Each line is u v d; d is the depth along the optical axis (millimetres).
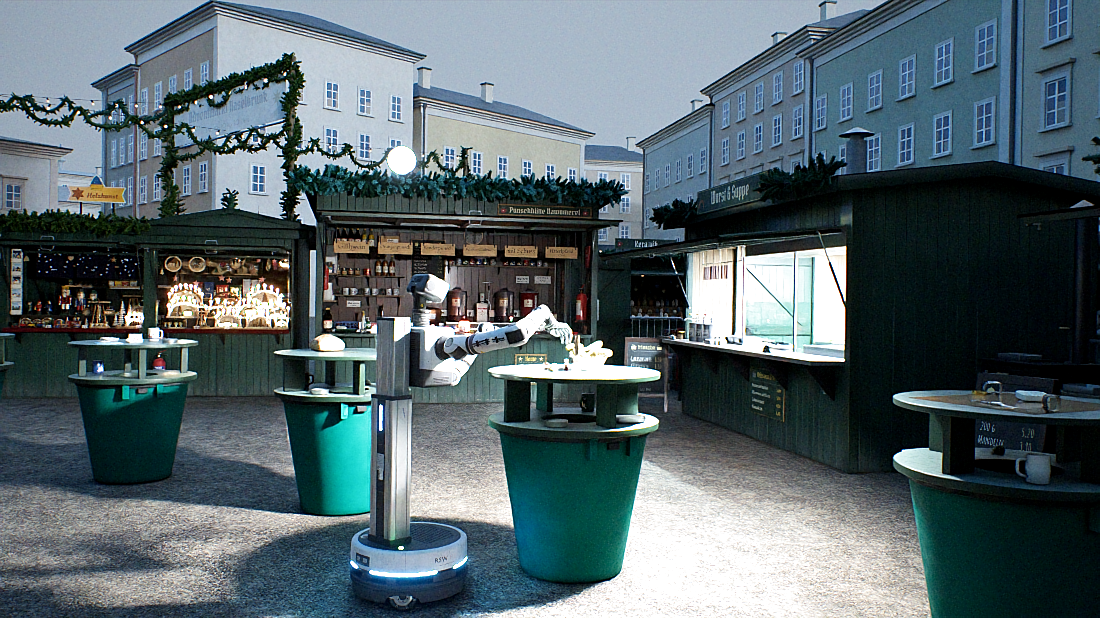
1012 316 7140
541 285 13426
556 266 13475
